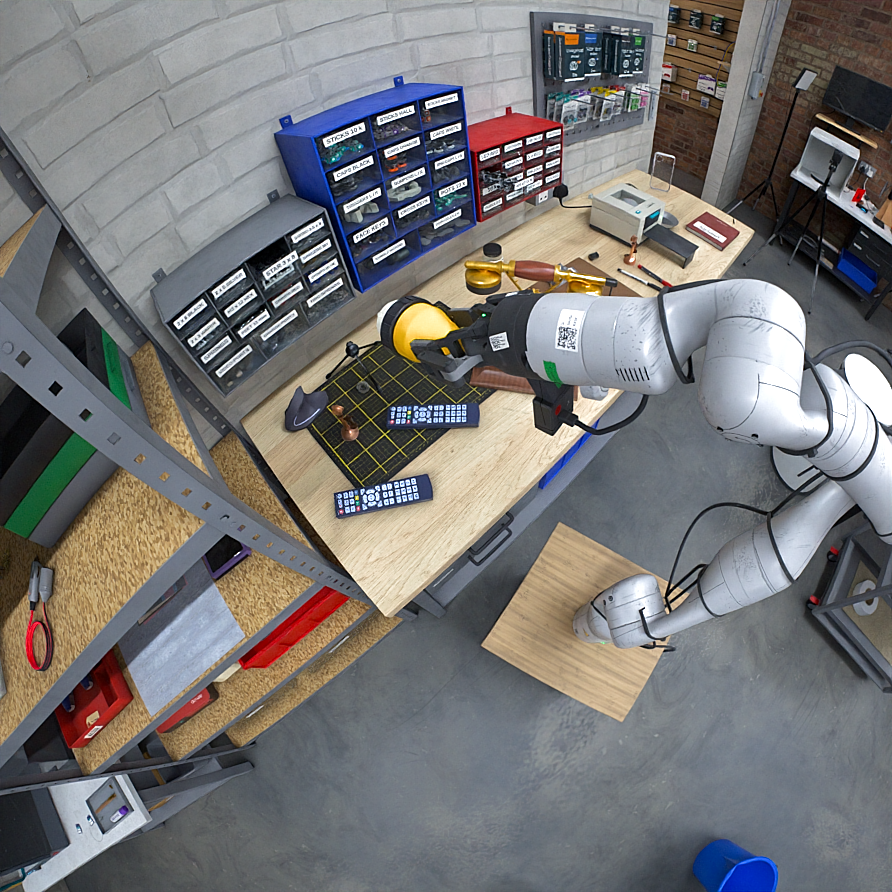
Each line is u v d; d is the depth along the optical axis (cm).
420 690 137.6
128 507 44.0
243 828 107.0
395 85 57.7
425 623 150.0
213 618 69.3
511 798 112.4
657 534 154.5
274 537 52.9
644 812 99.8
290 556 59.0
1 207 25.3
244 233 57.3
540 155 78.2
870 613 97.7
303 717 134.5
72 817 51.7
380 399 88.4
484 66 64.3
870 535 130.5
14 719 28.4
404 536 74.2
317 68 46.1
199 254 57.1
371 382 90.9
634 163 131.7
